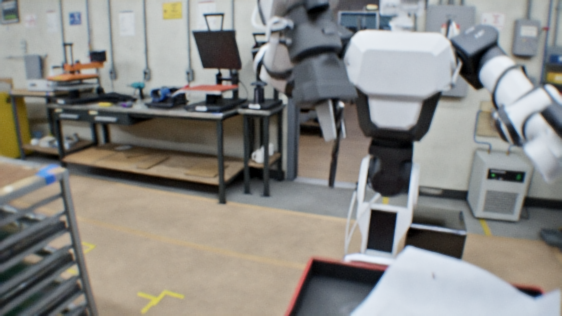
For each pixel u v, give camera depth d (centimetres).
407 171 103.3
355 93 57.5
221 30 291.0
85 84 339.8
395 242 101.2
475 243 243.4
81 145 408.5
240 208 299.9
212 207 300.5
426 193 326.2
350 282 69.8
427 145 314.9
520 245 238.0
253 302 186.6
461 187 315.2
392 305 63.0
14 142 404.9
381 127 97.0
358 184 108.0
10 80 452.7
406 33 89.2
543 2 255.5
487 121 292.1
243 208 300.0
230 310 179.9
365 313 61.2
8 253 99.6
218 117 282.2
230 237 253.2
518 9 263.0
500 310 58.7
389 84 90.8
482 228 264.6
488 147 299.0
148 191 330.0
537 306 56.7
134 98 352.7
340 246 243.2
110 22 379.3
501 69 78.4
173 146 396.7
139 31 371.2
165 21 358.8
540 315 54.6
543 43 263.6
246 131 313.1
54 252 119.3
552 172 46.2
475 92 290.7
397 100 92.4
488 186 270.1
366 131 100.9
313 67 52.9
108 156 368.2
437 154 314.3
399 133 96.2
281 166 357.8
